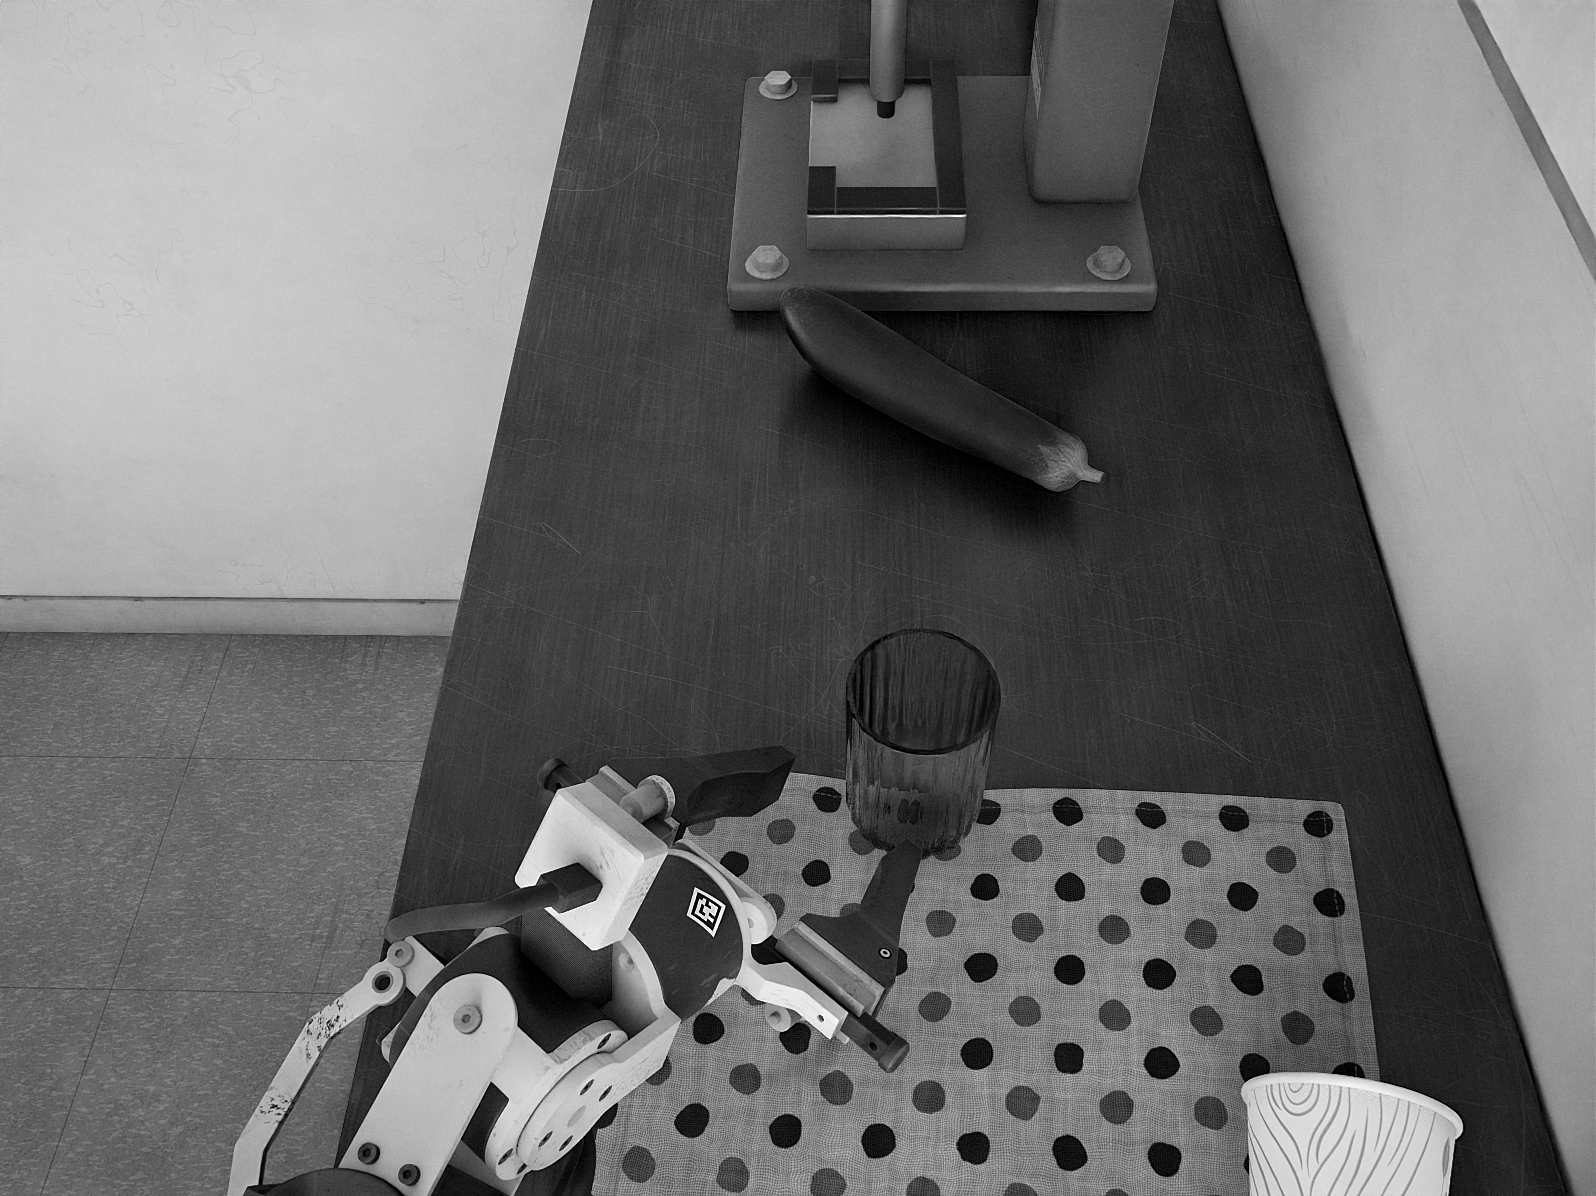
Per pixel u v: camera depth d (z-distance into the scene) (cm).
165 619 189.3
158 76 128.3
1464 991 63.4
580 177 102.3
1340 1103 53.0
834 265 92.1
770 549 80.2
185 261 144.3
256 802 175.0
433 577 182.1
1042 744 71.8
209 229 141.1
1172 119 105.2
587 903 42.4
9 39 125.9
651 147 104.4
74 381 157.5
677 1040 62.7
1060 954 64.8
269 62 126.9
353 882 168.0
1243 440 84.7
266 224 140.5
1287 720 72.4
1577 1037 58.0
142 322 150.6
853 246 92.7
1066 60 87.1
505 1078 42.5
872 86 92.6
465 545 177.0
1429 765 70.6
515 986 44.8
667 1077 61.6
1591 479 57.3
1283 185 98.2
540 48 125.1
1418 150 75.0
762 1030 62.8
